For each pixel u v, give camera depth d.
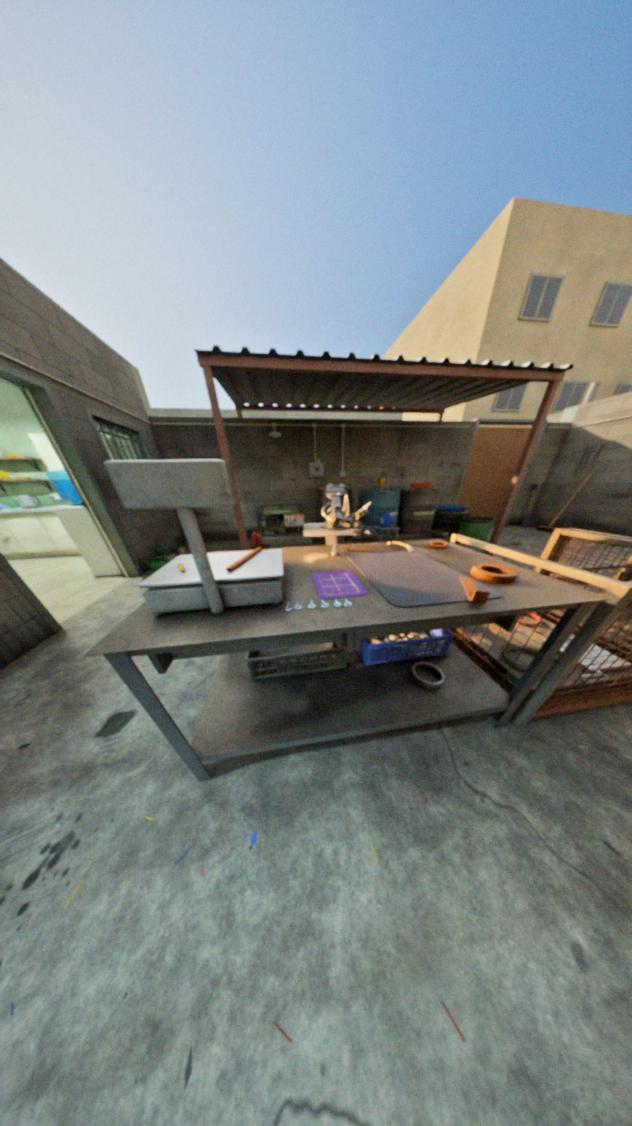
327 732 0.736
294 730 0.744
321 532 1.437
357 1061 0.382
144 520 2.642
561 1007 0.418
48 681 1.147
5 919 0.515
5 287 1.460
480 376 1.936
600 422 3.473
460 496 4.174
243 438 3.241
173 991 0.438
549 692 0.767
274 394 2.720
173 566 0.609
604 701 0.900
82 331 2.045
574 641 0.671
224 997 0.432
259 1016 0.416
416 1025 0.406
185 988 0.440
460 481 4.034
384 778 0.744
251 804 0.691
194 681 1.128
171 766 0.789
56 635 1.502
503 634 1.162
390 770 0.765
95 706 1.011
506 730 0.878
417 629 0.629
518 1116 0.347
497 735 0.862
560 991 0.431
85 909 0.525
